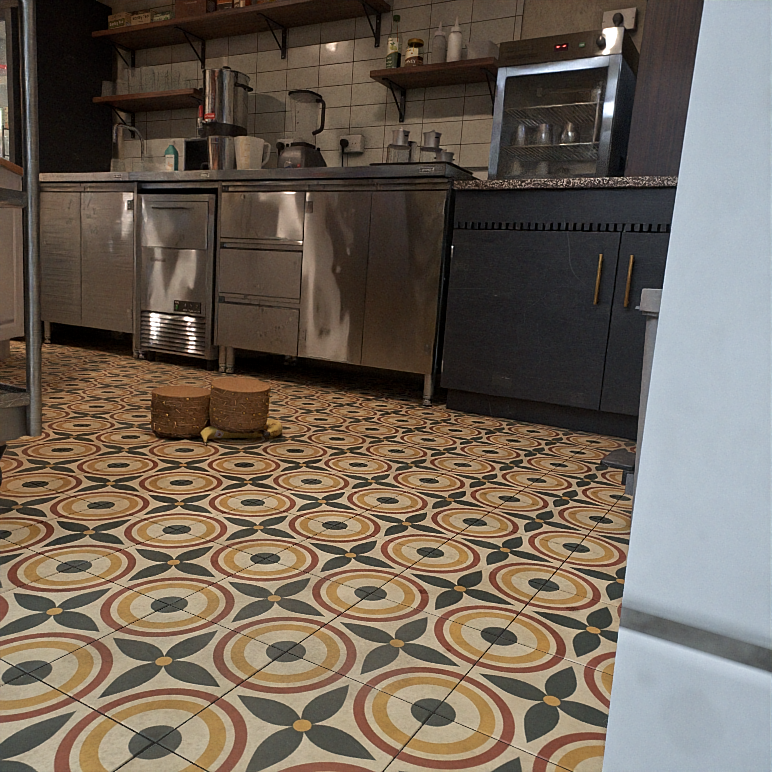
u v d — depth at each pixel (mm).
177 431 1832
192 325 3169
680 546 99
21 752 638
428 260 2540
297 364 3578
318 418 2268
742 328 93
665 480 100
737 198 92
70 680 749
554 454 1988
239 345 3047
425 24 3077
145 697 727
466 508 1431
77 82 3864
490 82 2952
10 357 3181
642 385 1234
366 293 2689
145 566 1044
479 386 2476
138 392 2513
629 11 2630
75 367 3017
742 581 96
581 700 778
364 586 1026
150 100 3718
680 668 101
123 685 746
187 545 1134
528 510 1448
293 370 3440
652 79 2326
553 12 2804
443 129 3080
